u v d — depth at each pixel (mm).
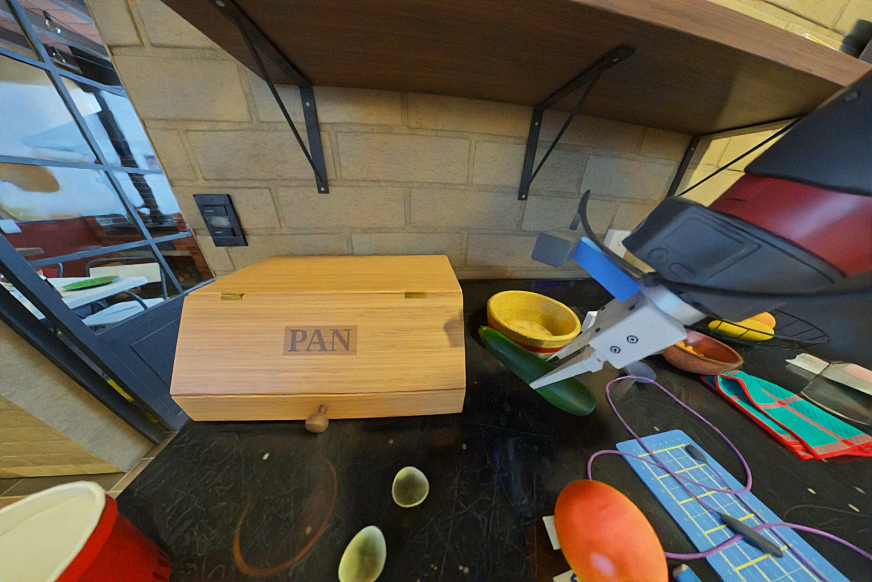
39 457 705
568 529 152
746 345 474
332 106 356
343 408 261
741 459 243
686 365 372
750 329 396
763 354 442
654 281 147
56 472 762
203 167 369
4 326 556
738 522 181
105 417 769
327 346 255
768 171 104
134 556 127
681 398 334
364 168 412
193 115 332
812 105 281
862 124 78
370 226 470
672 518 196
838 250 89
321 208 437
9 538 108
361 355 258
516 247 542
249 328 249
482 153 428
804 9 360
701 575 160
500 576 164
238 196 401
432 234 499
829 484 215
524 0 175
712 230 122
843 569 157
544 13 187
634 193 511
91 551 103
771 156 105
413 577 162
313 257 412
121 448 810
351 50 251
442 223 489
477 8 186
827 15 368
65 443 683
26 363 592
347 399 253
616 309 196
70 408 679
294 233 455
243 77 321
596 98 339
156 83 304
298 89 338
